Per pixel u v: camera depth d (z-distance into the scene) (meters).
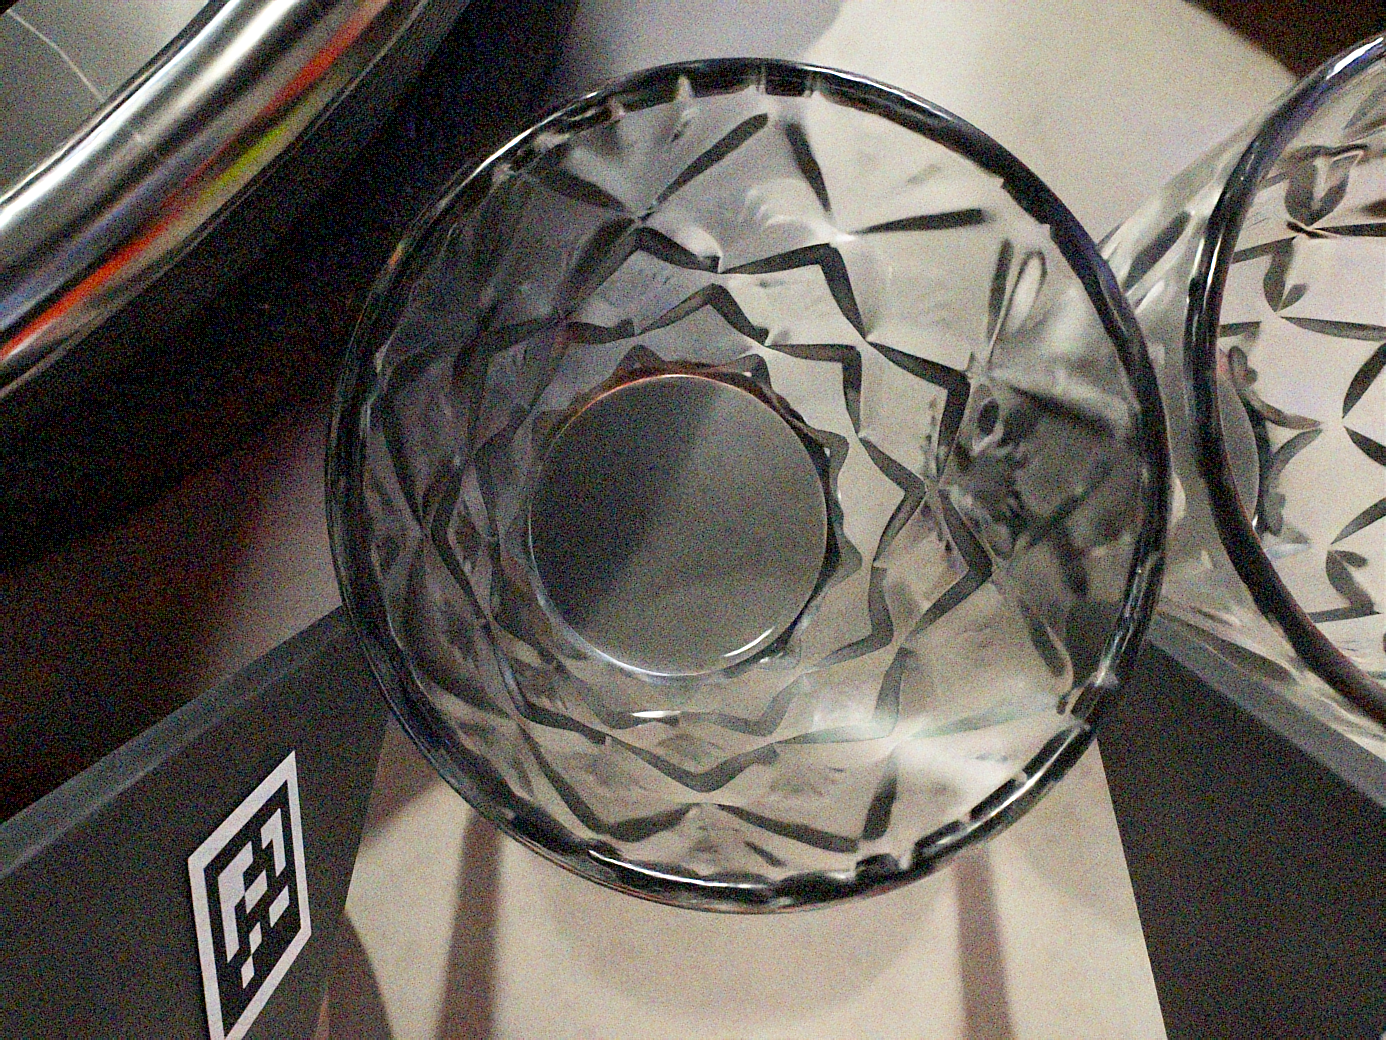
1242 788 0.079
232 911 0.079
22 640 0.171
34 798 0.123
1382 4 0.206
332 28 0.075
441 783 0.178
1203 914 0.086
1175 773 0.091
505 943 0.178
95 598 0.173
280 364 0.163
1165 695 0.093
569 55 0.187
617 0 0.188
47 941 0.058
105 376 0.109
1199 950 0.087
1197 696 0.087
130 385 0.158
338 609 0.111
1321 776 0.069
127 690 0.173
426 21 0.102
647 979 0.180
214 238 0.095
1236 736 0.080
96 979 0.063
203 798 0.075
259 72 0.074
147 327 0.103
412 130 0.165
